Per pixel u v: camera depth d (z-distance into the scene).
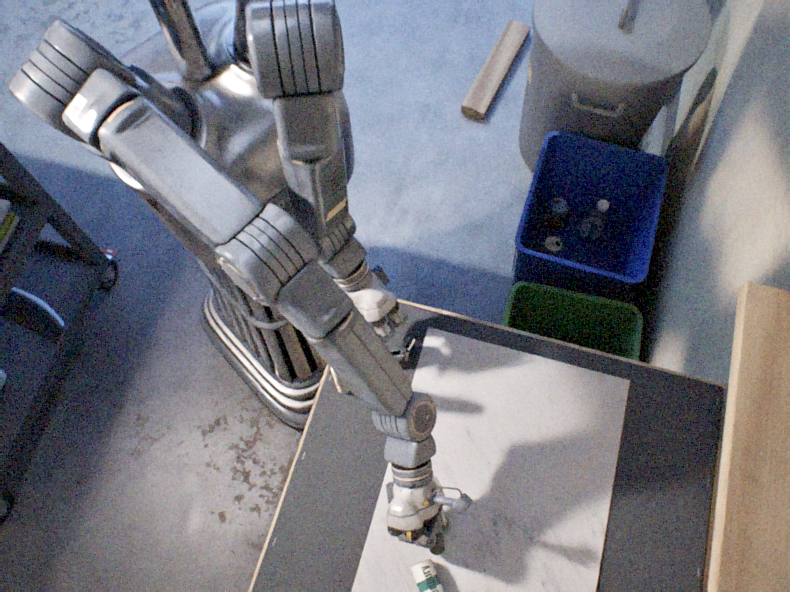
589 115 1.898
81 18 2.625
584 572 1.028
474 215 2.254
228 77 1.025
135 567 1.839
